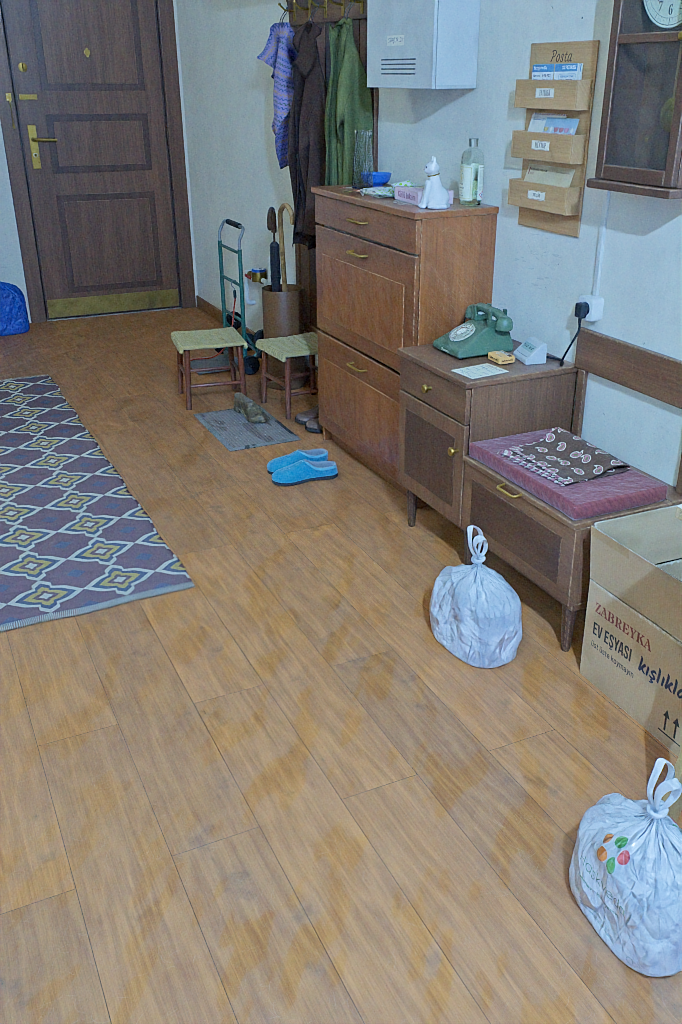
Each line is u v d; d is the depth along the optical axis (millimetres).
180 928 1785
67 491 3628
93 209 5978
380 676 2516
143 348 5522
